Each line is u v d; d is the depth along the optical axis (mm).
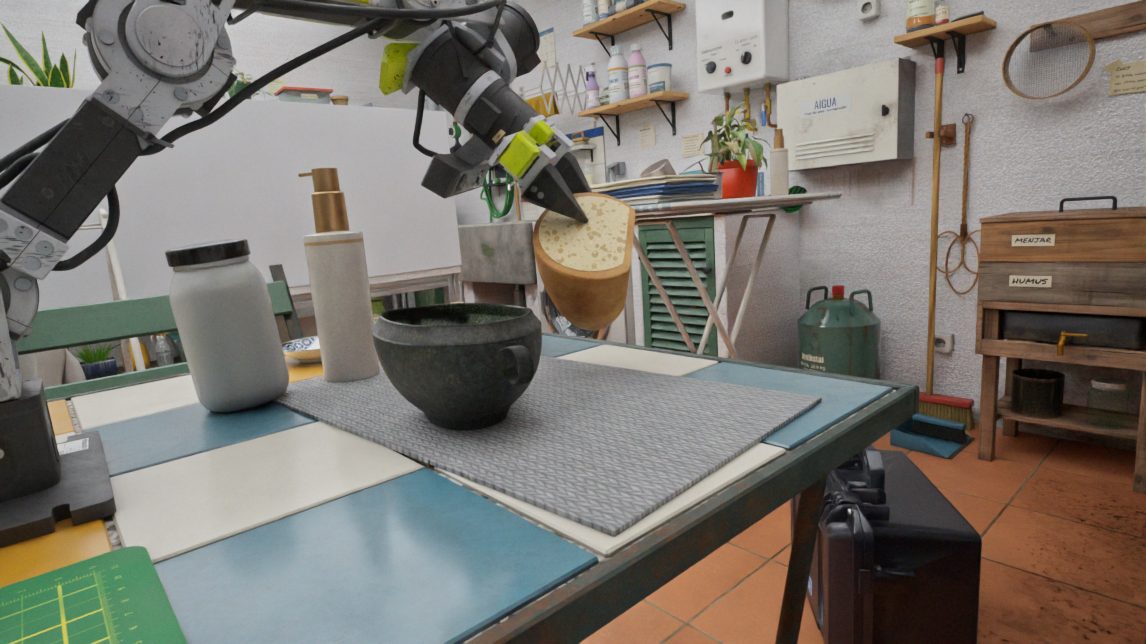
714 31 2588
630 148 3302
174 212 1835
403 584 262
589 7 3146
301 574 276
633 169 3312
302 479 383
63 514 351
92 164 380
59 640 237
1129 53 1815
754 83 2567
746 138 1835
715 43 2594
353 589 261
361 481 373
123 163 389
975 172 2153
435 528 308
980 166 2137
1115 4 1819
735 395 475
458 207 4665
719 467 354
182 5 396
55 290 1667
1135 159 1843
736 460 363
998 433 2182
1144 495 1690
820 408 441
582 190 614
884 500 1146
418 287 2410
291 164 2044
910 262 2359
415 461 407
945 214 2243
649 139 3192
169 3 405
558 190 543
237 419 522
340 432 468
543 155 530
